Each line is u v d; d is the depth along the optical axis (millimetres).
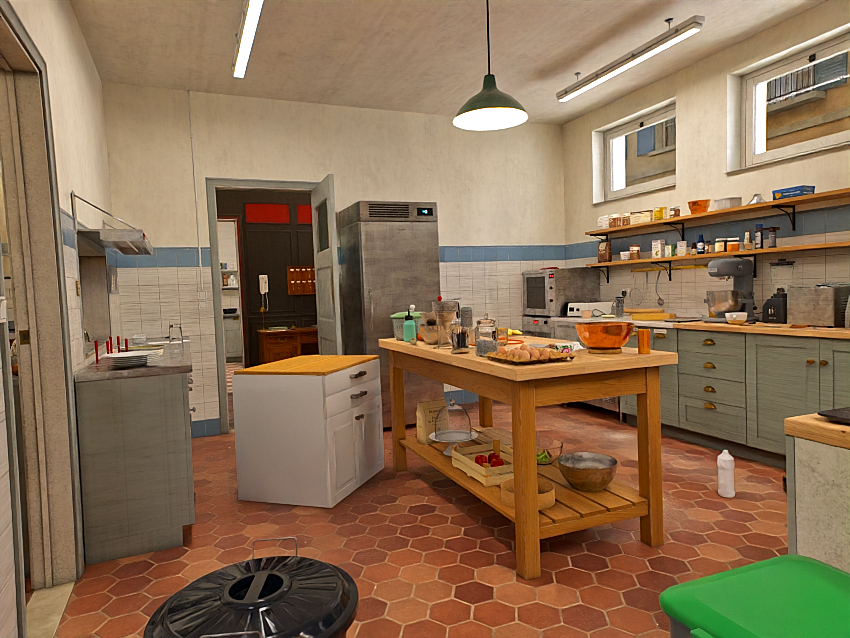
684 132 4976
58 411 2575
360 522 3109
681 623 1089
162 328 5001
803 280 4106
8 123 2473
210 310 5143
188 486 2923
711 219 4770
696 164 4879
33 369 2525
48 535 2571
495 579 2460
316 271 5492
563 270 5846
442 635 2085
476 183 6117
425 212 5117
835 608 1071
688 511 3113
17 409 2639
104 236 3125
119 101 4829
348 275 5346
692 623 1064
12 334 4154
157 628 1301
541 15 3863
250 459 3473
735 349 3926
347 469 3509
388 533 2957
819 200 3916
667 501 3257
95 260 4145
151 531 2867
